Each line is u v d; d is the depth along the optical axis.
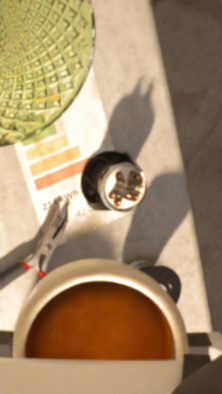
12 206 0.513
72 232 0.545
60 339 0.212
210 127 1.658
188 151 1.643
